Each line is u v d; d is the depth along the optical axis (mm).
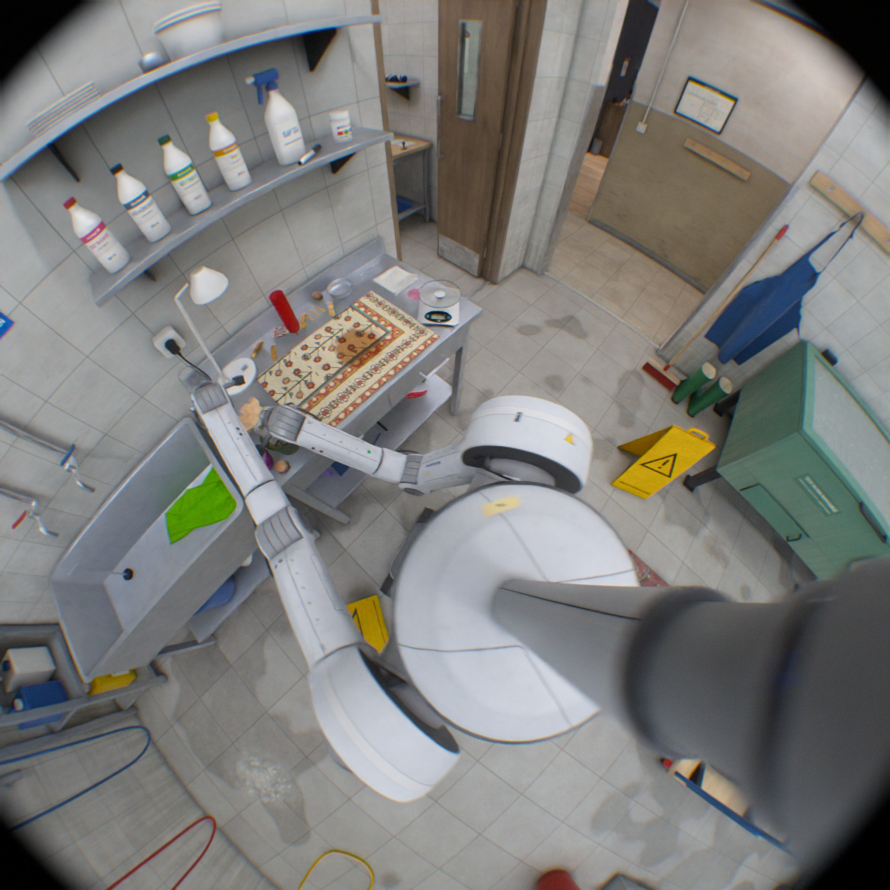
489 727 250
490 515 328
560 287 2434
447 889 895
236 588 1399
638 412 1963
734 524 1646
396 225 1262
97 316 596
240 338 1045
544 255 2299
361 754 246
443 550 317
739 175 1530
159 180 511
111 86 273
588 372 2084
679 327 1889
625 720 63
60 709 640
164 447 1001
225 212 587
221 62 396
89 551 898
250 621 1472
